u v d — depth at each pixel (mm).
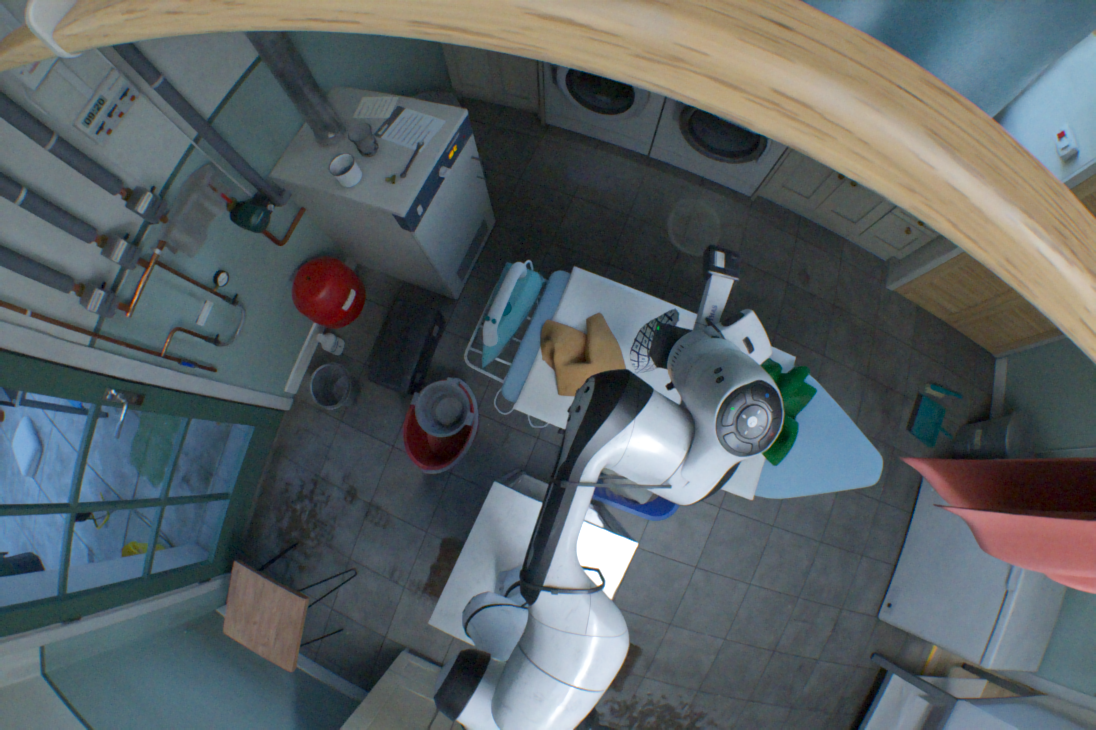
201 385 1354
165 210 961
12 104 358
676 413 431
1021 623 936
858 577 1796
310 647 1780
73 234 657
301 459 1960
